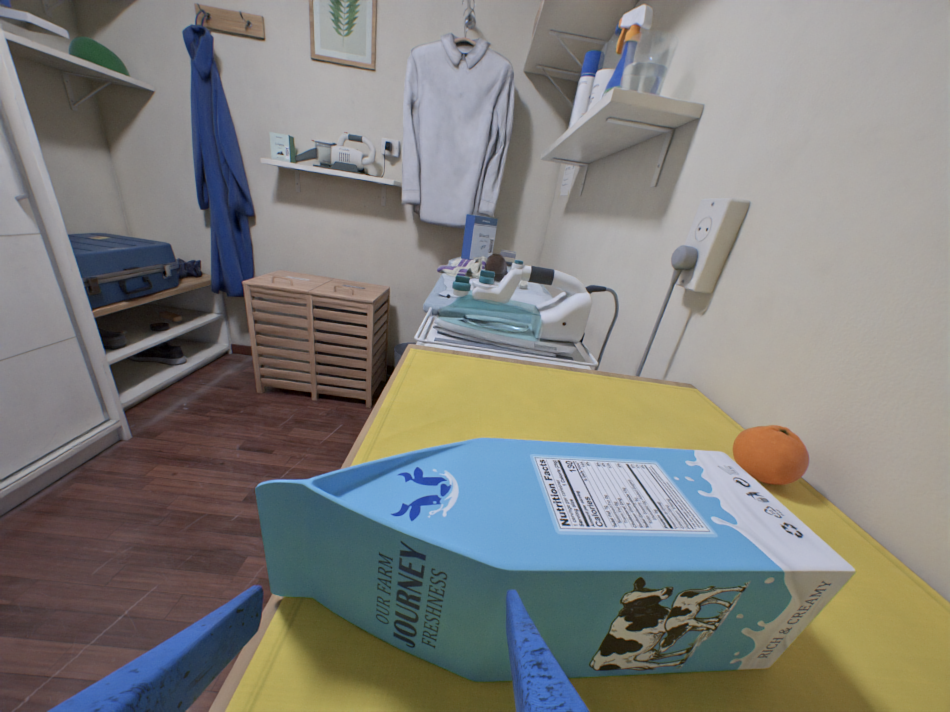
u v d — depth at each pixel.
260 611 0.120
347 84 1.660
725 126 0.552
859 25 0.363
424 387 0.401
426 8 1.545
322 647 0.163
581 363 0.602
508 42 1.590
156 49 1.614
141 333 1.727
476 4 1.538
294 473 1.403
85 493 1.185
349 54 1.608
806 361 0.369
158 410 1.625
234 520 1.177
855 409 0.318
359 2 1.534
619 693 0.164
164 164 1.806
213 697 0.780
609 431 0.374
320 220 1.910
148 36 1.595
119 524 1.105
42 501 1.137
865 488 0.302
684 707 0.163
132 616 0.893
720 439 0.394
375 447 0.295
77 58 1.352
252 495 1.278
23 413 1.102
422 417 0.346
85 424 1.293
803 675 0.183
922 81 0.302
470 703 0.153
